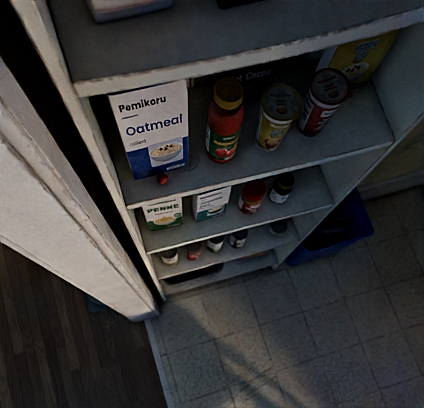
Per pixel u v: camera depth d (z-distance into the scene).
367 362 1.750
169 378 1.641
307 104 0.642
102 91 0.379
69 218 0.476
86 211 0.507
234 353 1.697
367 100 0.749
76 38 0.371
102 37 0.375
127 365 1.636
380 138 0.731
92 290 0.871
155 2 0.379
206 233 0.968
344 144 0.720
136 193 0.652
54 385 1.585
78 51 0.368
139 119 0.504
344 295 1.819
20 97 0.353
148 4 0.377
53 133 0.532
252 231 1.341
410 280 1.874
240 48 0.390
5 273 1.677
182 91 0.484
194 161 0.679
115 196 0.592
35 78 0.531
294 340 1.740
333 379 1.714
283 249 1.564
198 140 0.690
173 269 1.277
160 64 0.375
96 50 0.371
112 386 1.608
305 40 0.402
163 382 1.631
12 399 1.556
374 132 0.733
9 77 0.339
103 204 0.879
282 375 1.695
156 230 0.956
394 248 1.908
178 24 0.388
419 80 0.650
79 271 0.701
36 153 0.346
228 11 0.398
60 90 0.360
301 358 1.723
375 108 0.746
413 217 1.962
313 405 1.677
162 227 0.947
